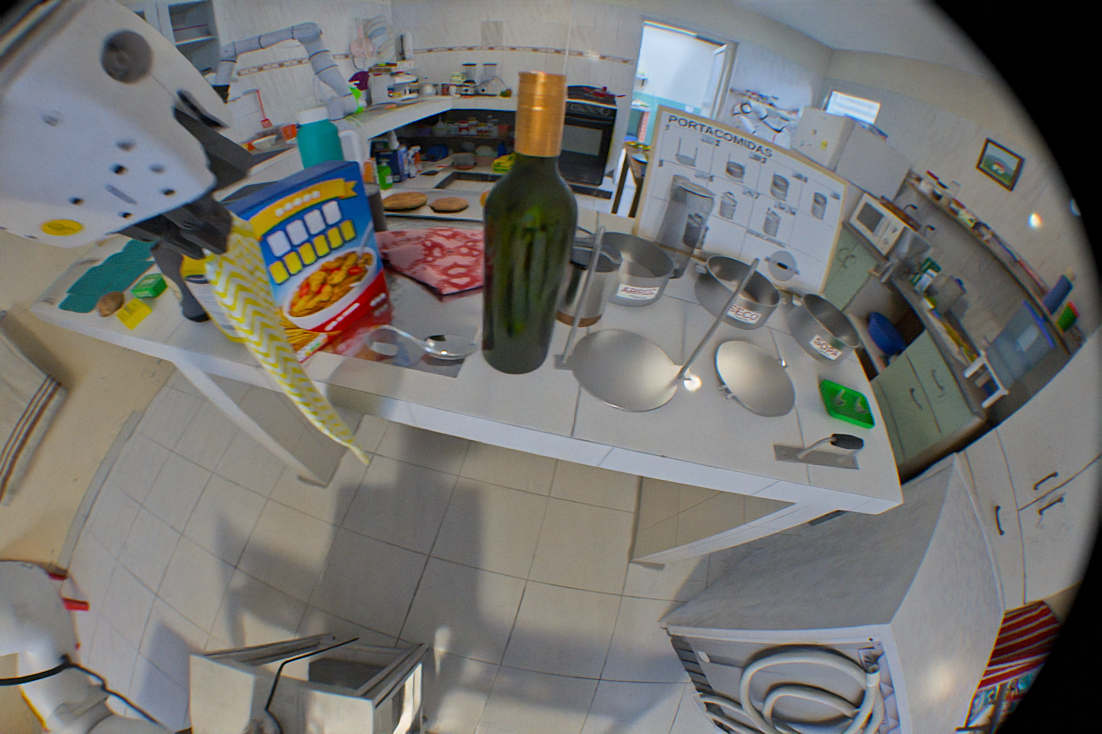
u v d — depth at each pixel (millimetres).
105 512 1082
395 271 508
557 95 153
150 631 807
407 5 1583
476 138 2729
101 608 802
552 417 357
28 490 716
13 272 516
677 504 890
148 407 1445
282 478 1250
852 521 597
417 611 985
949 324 668
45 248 631
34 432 720
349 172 292
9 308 548
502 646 915
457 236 545
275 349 215
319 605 978
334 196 299
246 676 364
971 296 495
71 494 969
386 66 1950
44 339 763
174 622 856
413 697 707
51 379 788
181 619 870
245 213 235
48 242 67
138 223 103
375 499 1213
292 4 898
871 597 278
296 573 1039
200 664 359
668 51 2707
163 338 446
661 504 1000
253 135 1439
